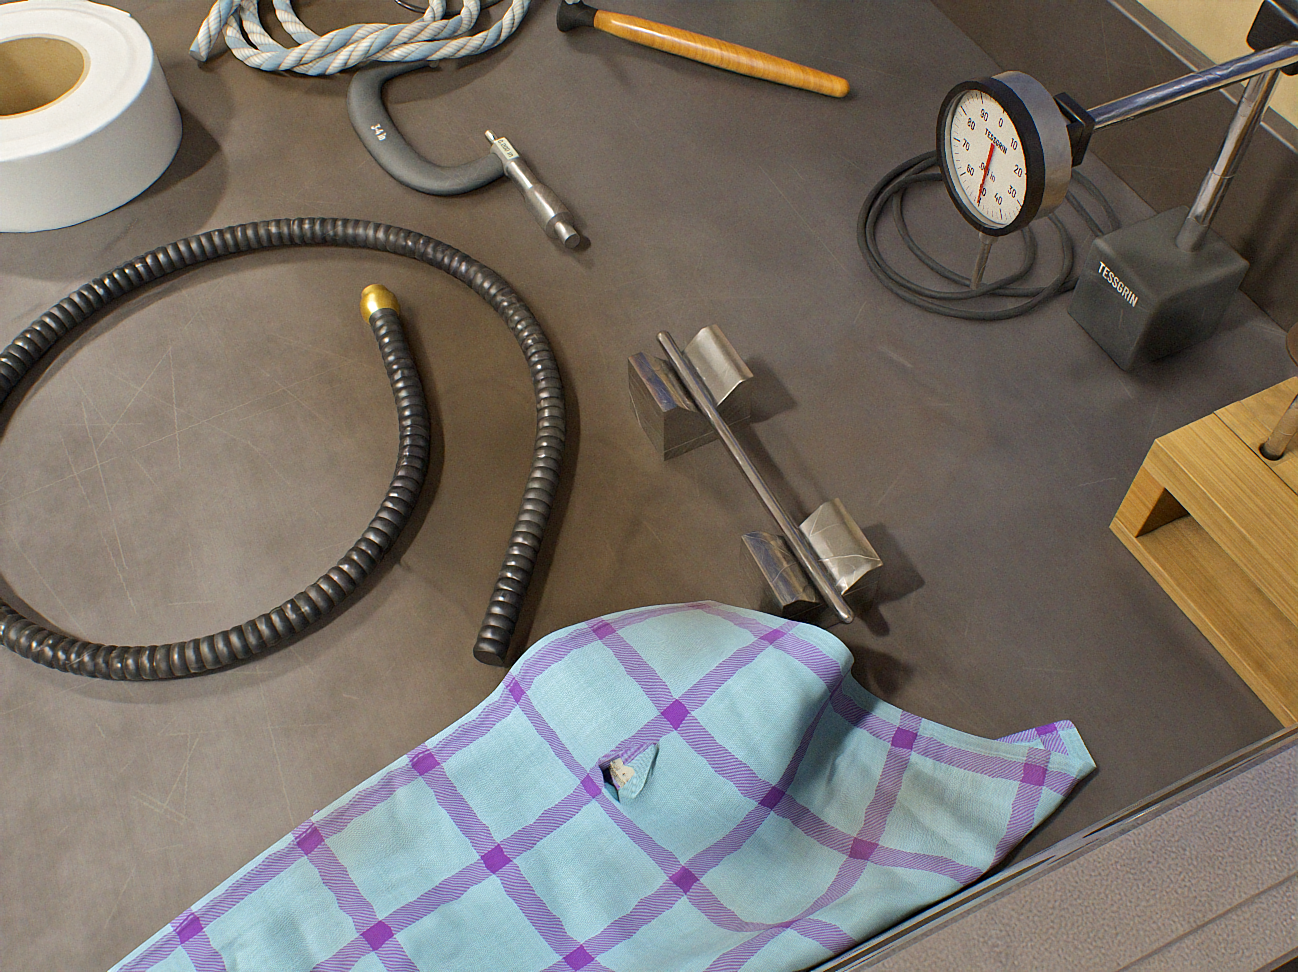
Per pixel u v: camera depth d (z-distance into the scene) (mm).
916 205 727
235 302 688
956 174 501
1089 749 523
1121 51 698
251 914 483
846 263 699
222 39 835
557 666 507
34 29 752
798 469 613
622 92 795
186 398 647
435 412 638
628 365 610
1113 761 520
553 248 710
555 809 507
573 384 648
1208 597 555
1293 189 623
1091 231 711
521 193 738
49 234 723
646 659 506
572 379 651
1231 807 289
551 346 665
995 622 560
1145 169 714
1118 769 518
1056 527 590
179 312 684
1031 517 594
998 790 504
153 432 633
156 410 642
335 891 488
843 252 704
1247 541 504
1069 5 723
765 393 643
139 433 633
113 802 516
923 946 270
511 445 625
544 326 674
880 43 821
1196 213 604
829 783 506
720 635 514
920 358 656
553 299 686
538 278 696
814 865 492
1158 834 285
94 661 539
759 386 646
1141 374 647
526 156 759
